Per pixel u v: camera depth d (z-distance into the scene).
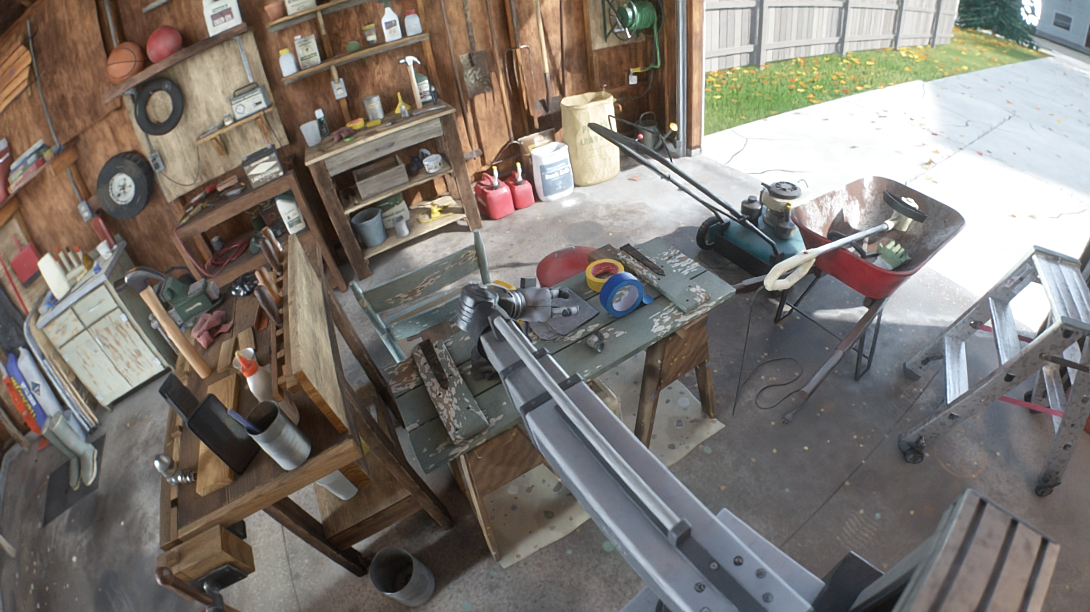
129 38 1.237
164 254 1.929
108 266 1.418
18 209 0.981
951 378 1.439
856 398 1.755
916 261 1.842
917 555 0.355
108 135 1.380
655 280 1.272
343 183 2.597
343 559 1.128
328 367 0.780
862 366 1.883
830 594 0.488
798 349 1.982
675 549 0.424
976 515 0.304
